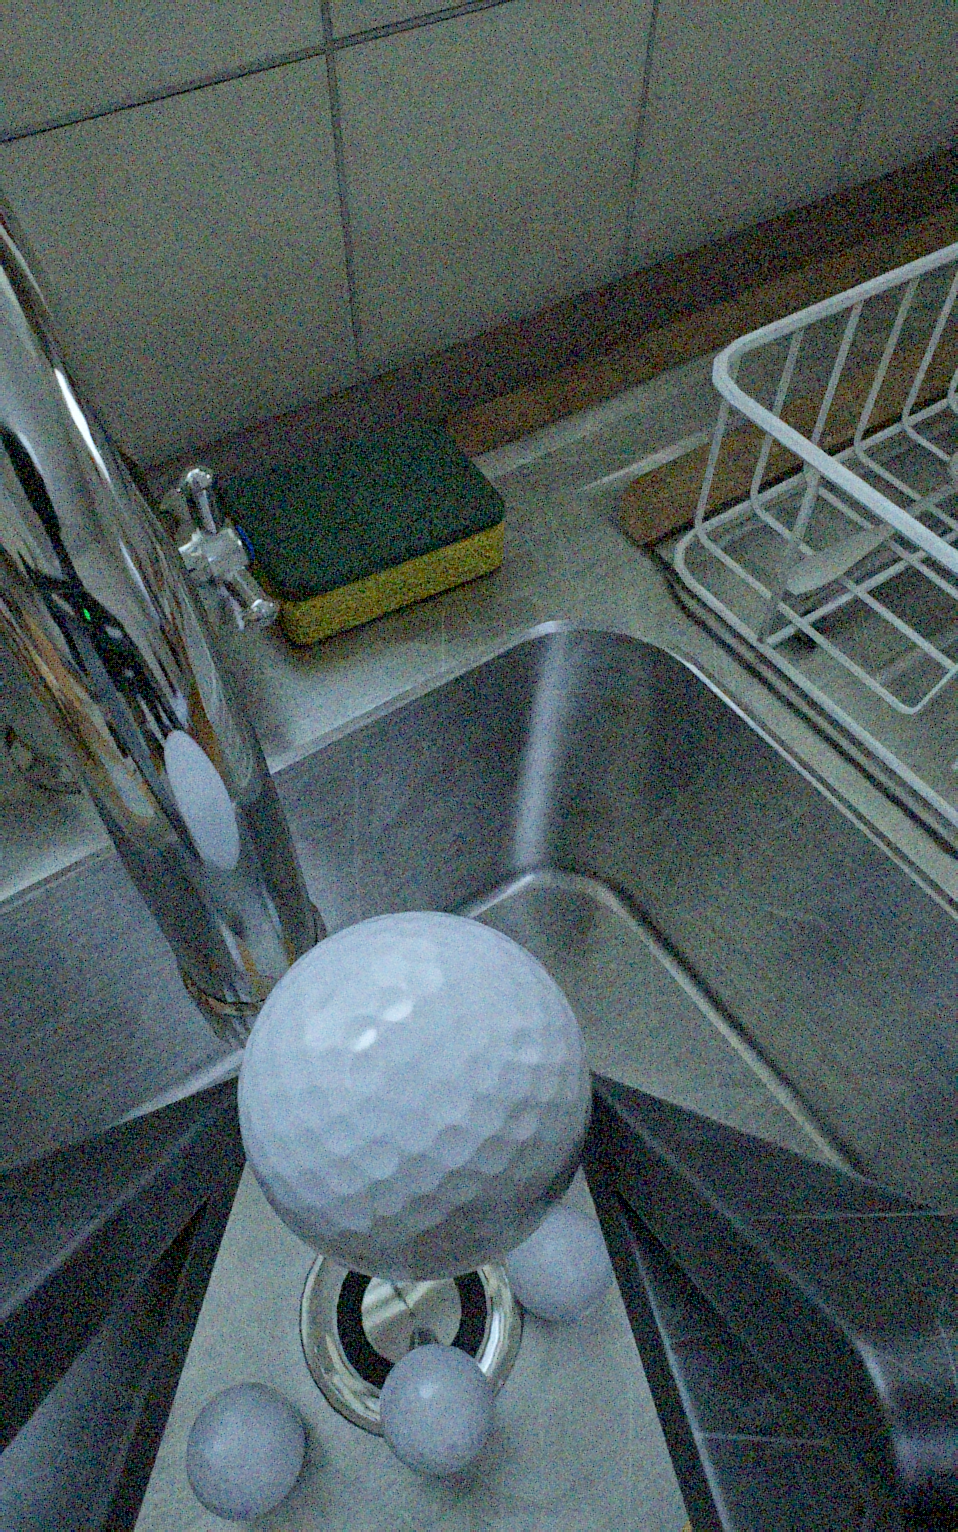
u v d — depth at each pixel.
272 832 0.141
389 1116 0.105
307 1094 0.108
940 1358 0.066
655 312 0.514
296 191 0.385
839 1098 0.439
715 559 0.432
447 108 0.397
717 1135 0.109
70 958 0.368
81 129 0.329
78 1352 0.082
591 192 0.465
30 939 0.350
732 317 0.524
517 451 0.458
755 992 0.458
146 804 0.123
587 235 0.482
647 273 0.506
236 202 0.375
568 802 0.491
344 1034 0.109
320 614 0.384
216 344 0.410
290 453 0.446
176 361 0.405
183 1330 0.111
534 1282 0.393
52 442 0.104
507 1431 0.397
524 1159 0.109
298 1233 0.114
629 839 0.491
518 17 0.388
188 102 0.342
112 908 0.364
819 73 0.494
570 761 0.468
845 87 0.511
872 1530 0.066
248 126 0.358
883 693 0.372
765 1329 0.081
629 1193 0.116
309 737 0.371
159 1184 0.101
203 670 0.121
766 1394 0.101
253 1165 0.116
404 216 0.419
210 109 0.347
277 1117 0.110
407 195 0.413
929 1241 0.081
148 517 0.113
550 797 0.487
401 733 0.395
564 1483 0.387
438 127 0.400
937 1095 0.382
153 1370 0.101
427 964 0.114
